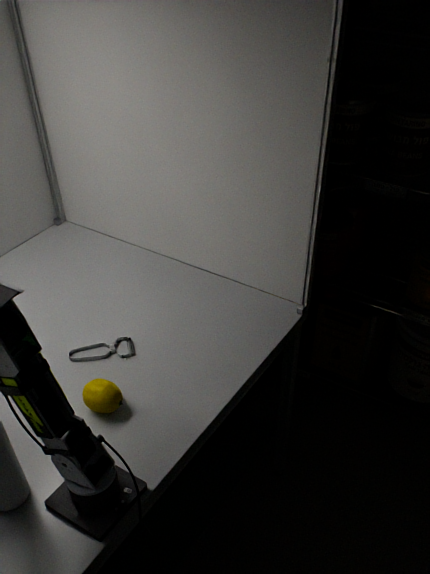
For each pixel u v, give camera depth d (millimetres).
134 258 1681
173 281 1593
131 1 1238
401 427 2160
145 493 1089
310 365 2171
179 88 1308
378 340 2048
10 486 1017
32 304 1525
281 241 1417
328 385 2142
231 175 1378
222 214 1469
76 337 1424
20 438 1191
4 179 1604
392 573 1741
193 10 1173
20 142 1602
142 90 1368
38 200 1740
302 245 1389
